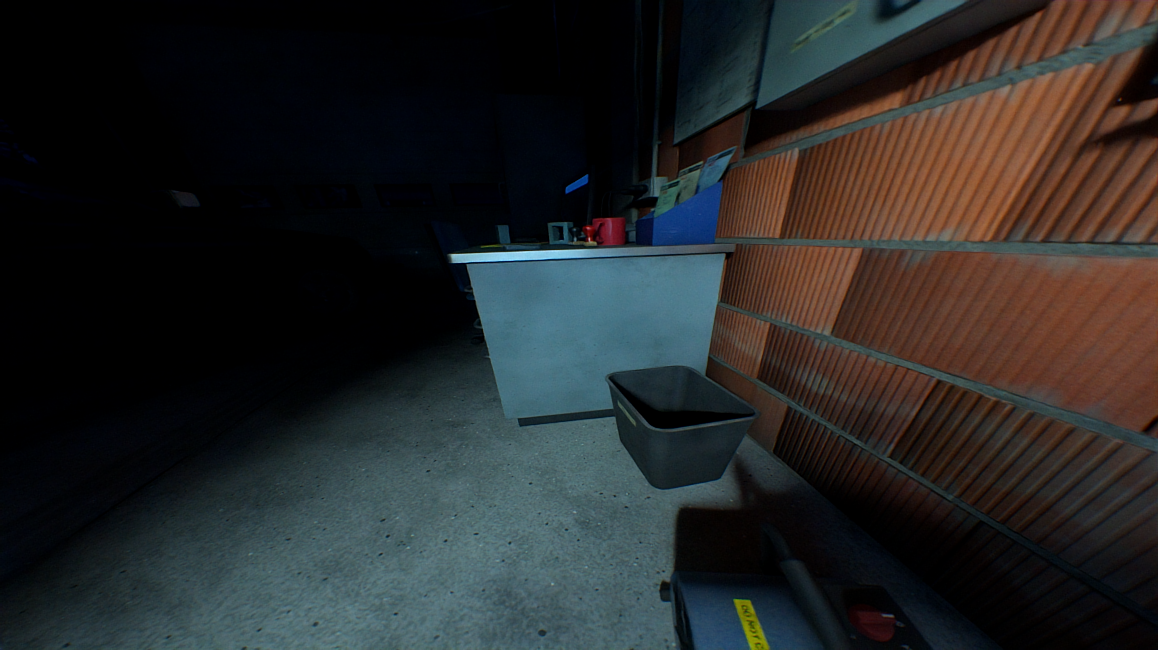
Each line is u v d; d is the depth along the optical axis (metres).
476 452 0.878
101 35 2.960
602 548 0.600
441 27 3.366
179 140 3.402
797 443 0.730
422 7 3.076
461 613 0.503
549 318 0.805
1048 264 0.343
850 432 0.598
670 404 0.916
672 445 0.624
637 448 0.743
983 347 0.404
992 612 0.439
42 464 0.884
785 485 0.733
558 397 0.938
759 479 0.753
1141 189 0.286
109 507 0.730
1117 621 0.339
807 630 0.325
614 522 0.653
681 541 0.609
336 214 3.883
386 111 3.563
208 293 1.460
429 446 0.909
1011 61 0.344
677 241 0.765
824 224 0.581
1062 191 0.326
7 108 3.027
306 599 0.530
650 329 0.866
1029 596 0.401
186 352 1.774
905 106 0.440
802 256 0.633
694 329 0.887
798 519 0.647
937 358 0.451
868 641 0.302
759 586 0.381
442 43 3.383
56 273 1.039
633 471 0.790
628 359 0.906
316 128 3.548
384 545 0.619
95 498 0.758
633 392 0.871
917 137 0.432
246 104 3.368
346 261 2.278
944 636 0.457
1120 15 0.282
